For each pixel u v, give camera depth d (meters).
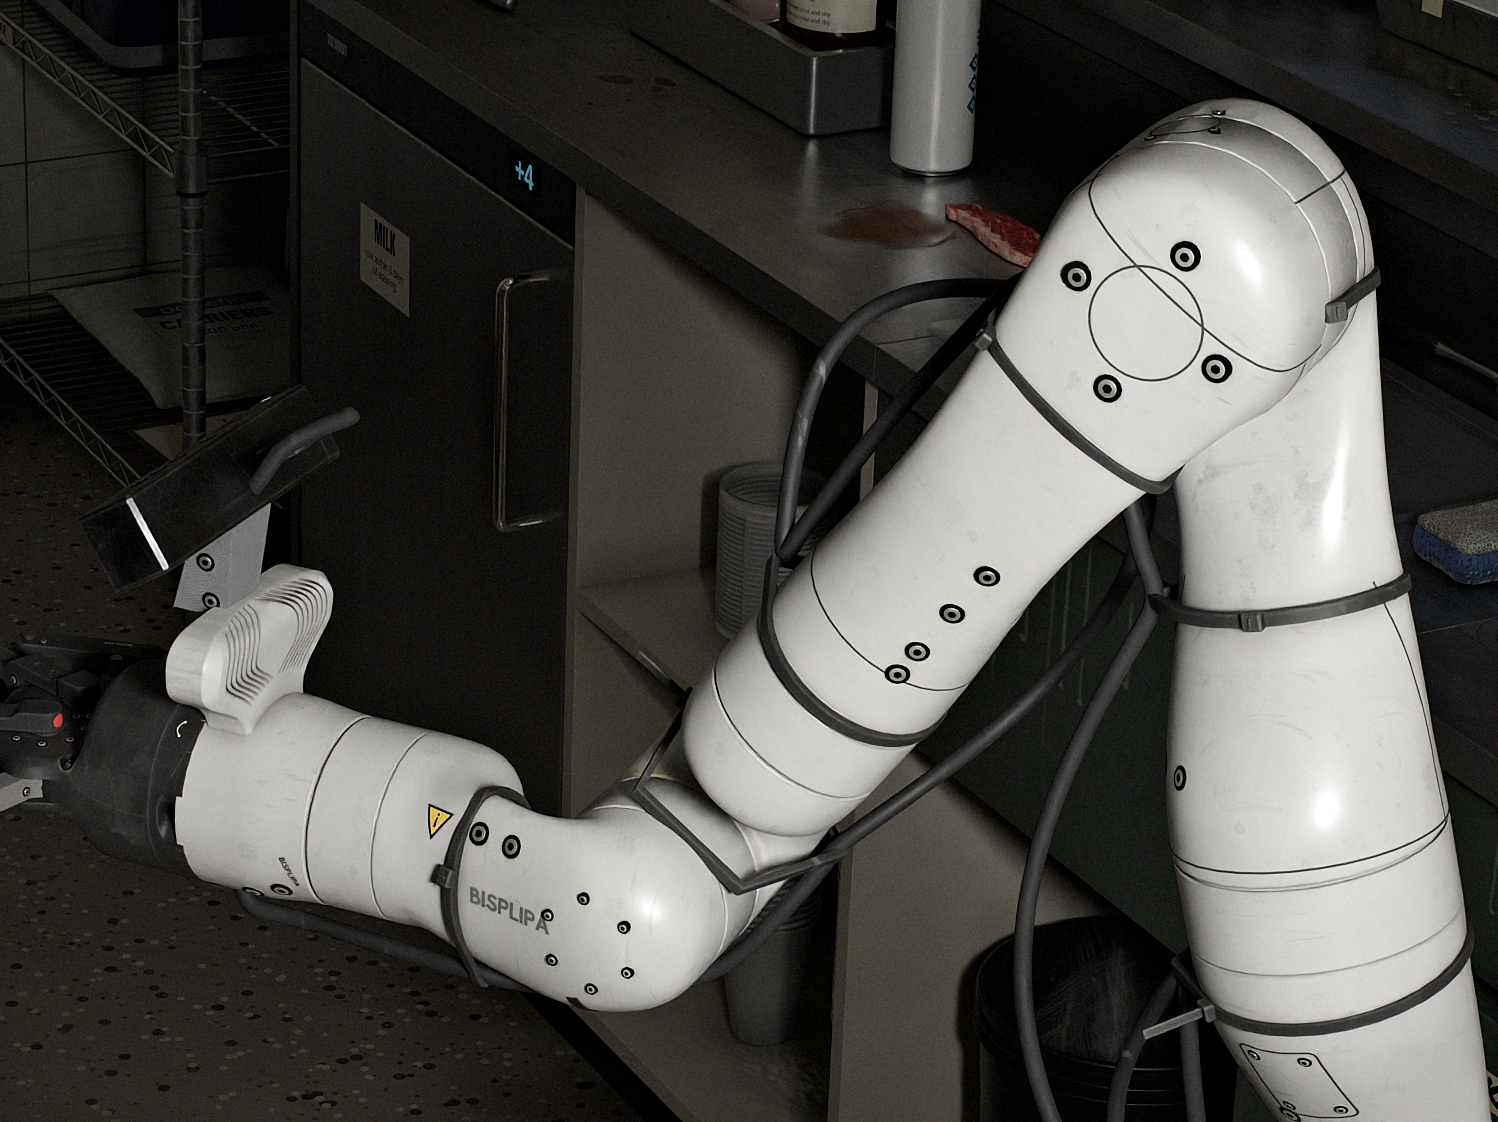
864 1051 3.431
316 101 4.075
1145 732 2.946
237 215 5.489
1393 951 1.415
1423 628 2.725
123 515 1.508
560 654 3.779
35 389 5.445
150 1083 3.927
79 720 1.626
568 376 3.677
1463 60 3.315
